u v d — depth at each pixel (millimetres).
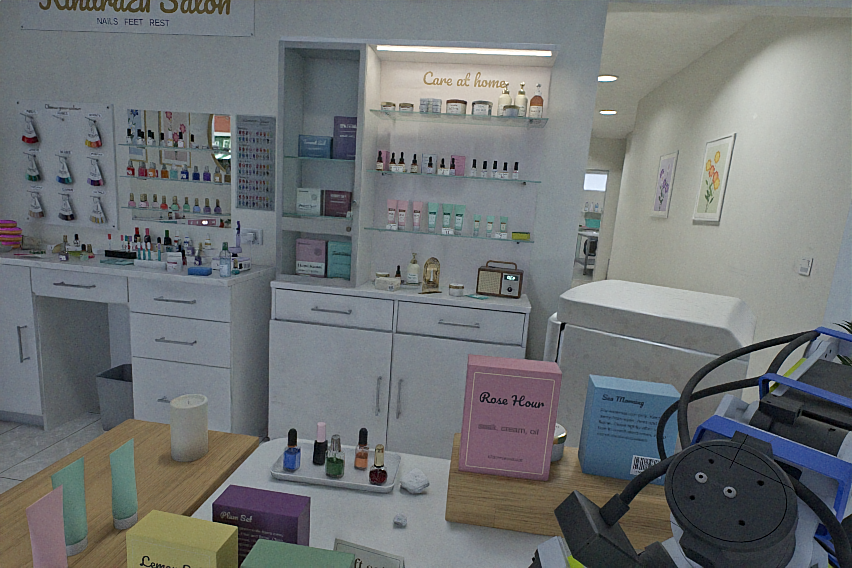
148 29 2385
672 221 4132
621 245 5650
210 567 550
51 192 2608
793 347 451
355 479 900
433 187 2322
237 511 623
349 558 549
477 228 2226
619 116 6481
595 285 2065
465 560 721
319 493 855
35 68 2513
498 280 2215
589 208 12226
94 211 2573
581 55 2140
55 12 2436
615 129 7504
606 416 794
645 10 2141
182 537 563
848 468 274
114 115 2498
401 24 2223
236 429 2265
